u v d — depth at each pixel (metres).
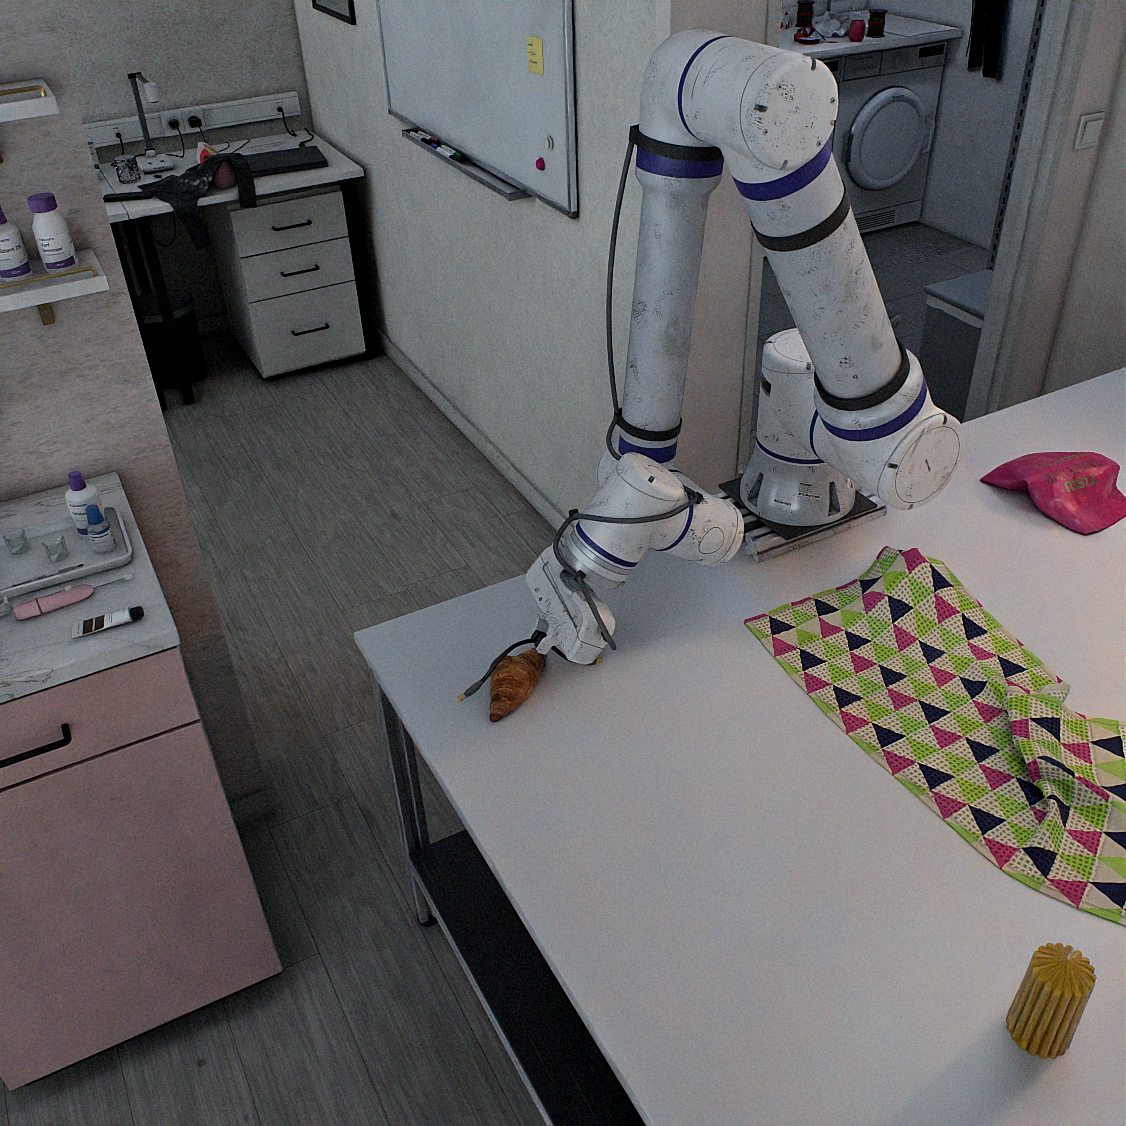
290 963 2.053
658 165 1.340
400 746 1.832
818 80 1.165
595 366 2.672
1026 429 2.164
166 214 4.129
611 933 1.253
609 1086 1.602
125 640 1.436
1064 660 1.606
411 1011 1.965
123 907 1.668
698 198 1.372
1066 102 2.545
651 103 1.310
